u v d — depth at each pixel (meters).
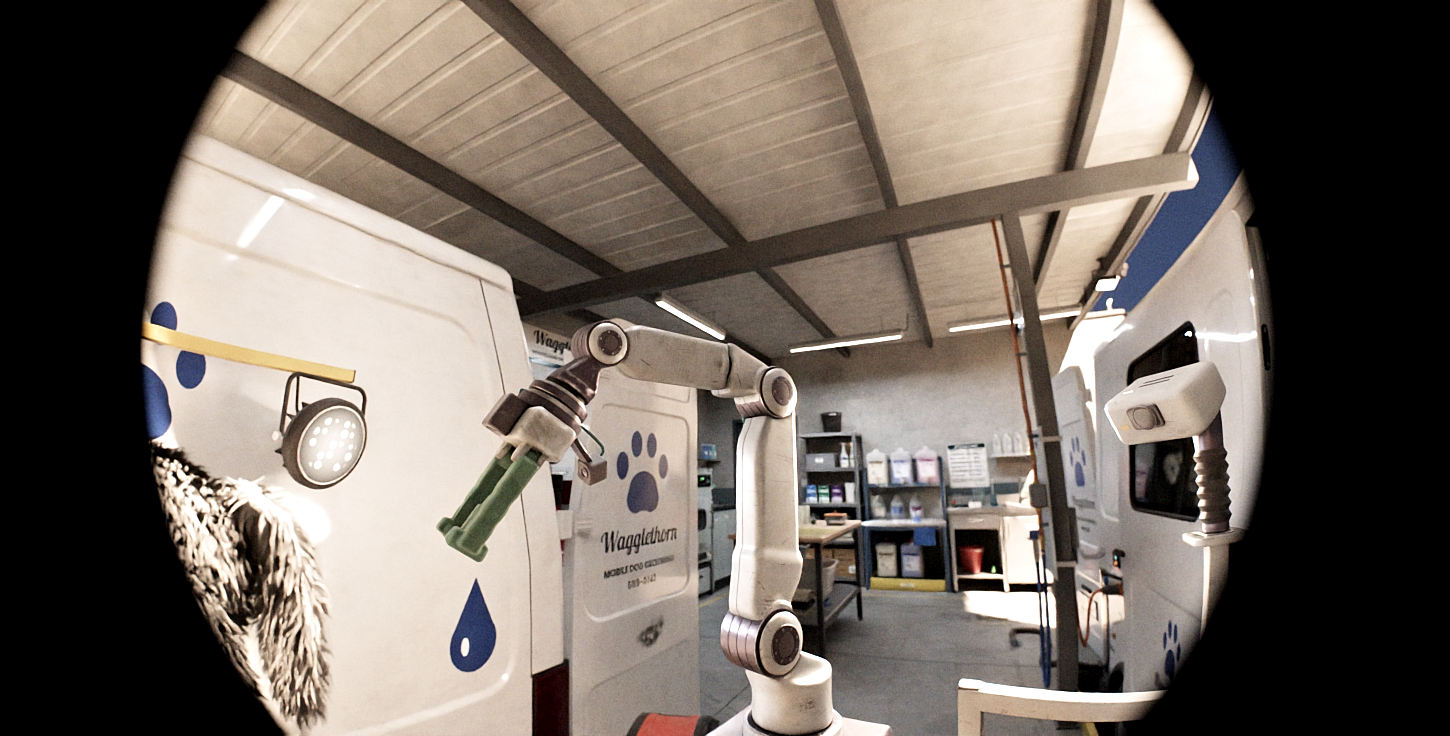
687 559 2.422
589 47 1.911
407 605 1.150
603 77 2.082
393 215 3.118
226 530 0.187
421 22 1.723
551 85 2.105
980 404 5.750
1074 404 3.196
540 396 0.450
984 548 5.395
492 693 1.307
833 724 0.551
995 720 2.179
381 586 1.101
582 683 1.680
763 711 0.550
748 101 2.236
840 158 2.654
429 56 1.889
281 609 0.191
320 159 2.482
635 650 1.964
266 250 1.024
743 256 3.333
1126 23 1.642
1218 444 0.385
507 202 3.029
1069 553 2.148
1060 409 3.548
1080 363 5.322
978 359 5.865
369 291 1.253
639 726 1.395
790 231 3.455
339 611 1.001
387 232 1.335
